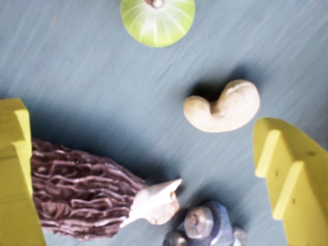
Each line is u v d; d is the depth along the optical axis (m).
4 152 0.077
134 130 0.190
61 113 0.186
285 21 0.159
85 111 0.185
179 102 0.181
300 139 0.089
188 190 0.211
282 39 0.163
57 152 0.181
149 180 0.208
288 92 0.177
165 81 0.175
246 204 0.216
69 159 0.180
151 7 0.134
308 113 0.183
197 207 0.205
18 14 0.160
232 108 0.168
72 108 0.184
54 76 0.175
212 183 0.208
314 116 0.184
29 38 0.166
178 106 0.182
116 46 0.167
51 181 0.176
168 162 0.201
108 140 0.194
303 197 0.082
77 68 0.173
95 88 0.178
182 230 0.220
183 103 0.181
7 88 0.179
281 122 0.095
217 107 0.171
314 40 0.163
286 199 0.089
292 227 0.085
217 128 0.173
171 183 0.196
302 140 0.089
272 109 0.182
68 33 0.164
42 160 0.178
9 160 0.075
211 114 0.172
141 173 0.206
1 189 0.070
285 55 0.167
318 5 0.155
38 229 0.064
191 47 0.166
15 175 0.073
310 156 0.085
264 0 0.154
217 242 0.203
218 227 0.201
